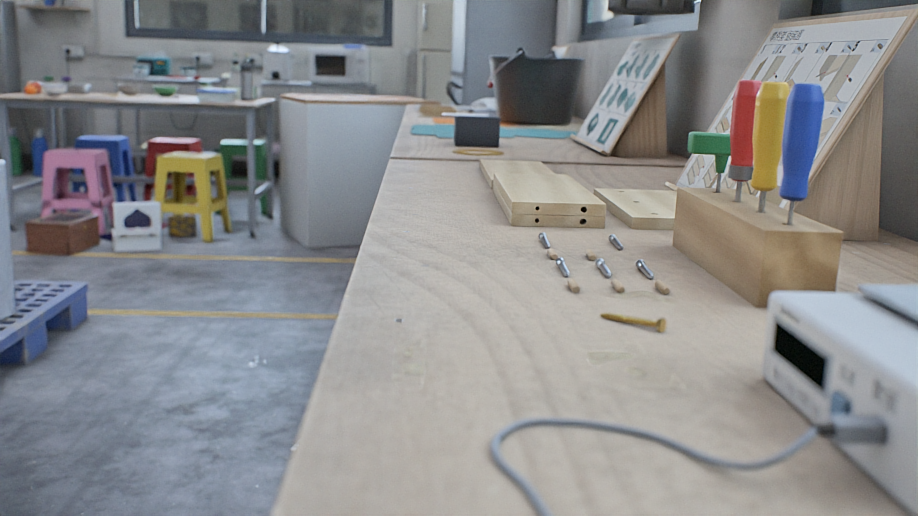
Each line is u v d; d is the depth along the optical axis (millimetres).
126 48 7382
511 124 3078
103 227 4933
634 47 2412
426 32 6810
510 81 3019
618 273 914
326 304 3743
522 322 728
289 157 5094
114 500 2054
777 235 786
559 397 567
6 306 2923
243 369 2937
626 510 425
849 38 1192
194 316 3507
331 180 4814
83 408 2573
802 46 1328
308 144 4722
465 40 4439
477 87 4486
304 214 4855
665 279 895
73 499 2052
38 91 5147
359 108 4794
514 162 1759
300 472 452
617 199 1314
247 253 4650
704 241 948
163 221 5444
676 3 2039
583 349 664
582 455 483
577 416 537
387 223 1147
